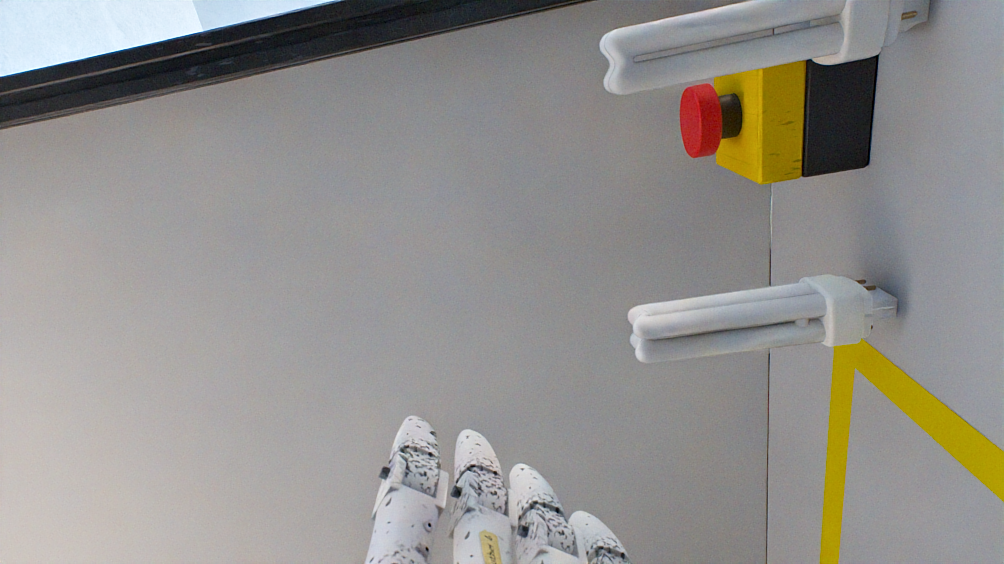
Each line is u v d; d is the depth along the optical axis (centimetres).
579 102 36.5
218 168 40.0
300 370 46.9
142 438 51.3
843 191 28.7
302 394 47.9
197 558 57.7
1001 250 19.2
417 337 44.7
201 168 40.1
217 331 45.9
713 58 21.3
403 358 45.7
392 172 39.3
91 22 212.3
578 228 40.0
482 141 37.9
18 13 182.6
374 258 42.1
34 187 41.6
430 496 12.0
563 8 34.2
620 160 37.8
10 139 40.2
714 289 41.3
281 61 33.8
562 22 34.5
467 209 40.0
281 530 55.1
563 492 50.5
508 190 39.2
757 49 21.1
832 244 30.7
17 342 47.7
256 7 278.5
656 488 49.5
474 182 39.2
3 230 43.3
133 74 35.4
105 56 34.5
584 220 39.8
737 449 47.1
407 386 46.8
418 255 41.8
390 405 47.8
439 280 42.5
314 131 38.4
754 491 48.9
